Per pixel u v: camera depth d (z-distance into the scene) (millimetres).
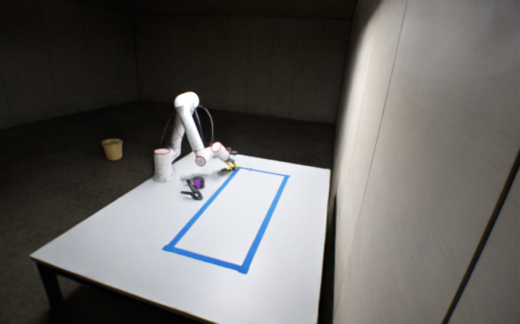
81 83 6388
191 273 1122
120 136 4954
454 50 354
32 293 1727
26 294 1715
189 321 976
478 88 279
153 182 1866
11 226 2347
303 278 1134
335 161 3444
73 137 4735
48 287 1204
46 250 1180
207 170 2115
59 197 2860
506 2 243
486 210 234
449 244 288
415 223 398
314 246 1336
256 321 934
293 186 1948
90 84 6635
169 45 7557
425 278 332
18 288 1750
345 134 2339
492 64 258
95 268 1107
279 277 1132
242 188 1870
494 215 224
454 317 252
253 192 1826
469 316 229
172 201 1649
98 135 4928
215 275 1120
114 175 3444
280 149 4833
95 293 1776
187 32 7280
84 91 6503
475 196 254
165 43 7573
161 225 1416
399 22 747
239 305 991
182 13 7024
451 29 374
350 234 1050
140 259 1175
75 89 6260
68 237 1273
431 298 307
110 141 3989
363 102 1344
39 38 5290
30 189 2970
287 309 987
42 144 4313
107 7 6634
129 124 5760
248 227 1452
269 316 955
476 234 242
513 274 186
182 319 984
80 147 4297
